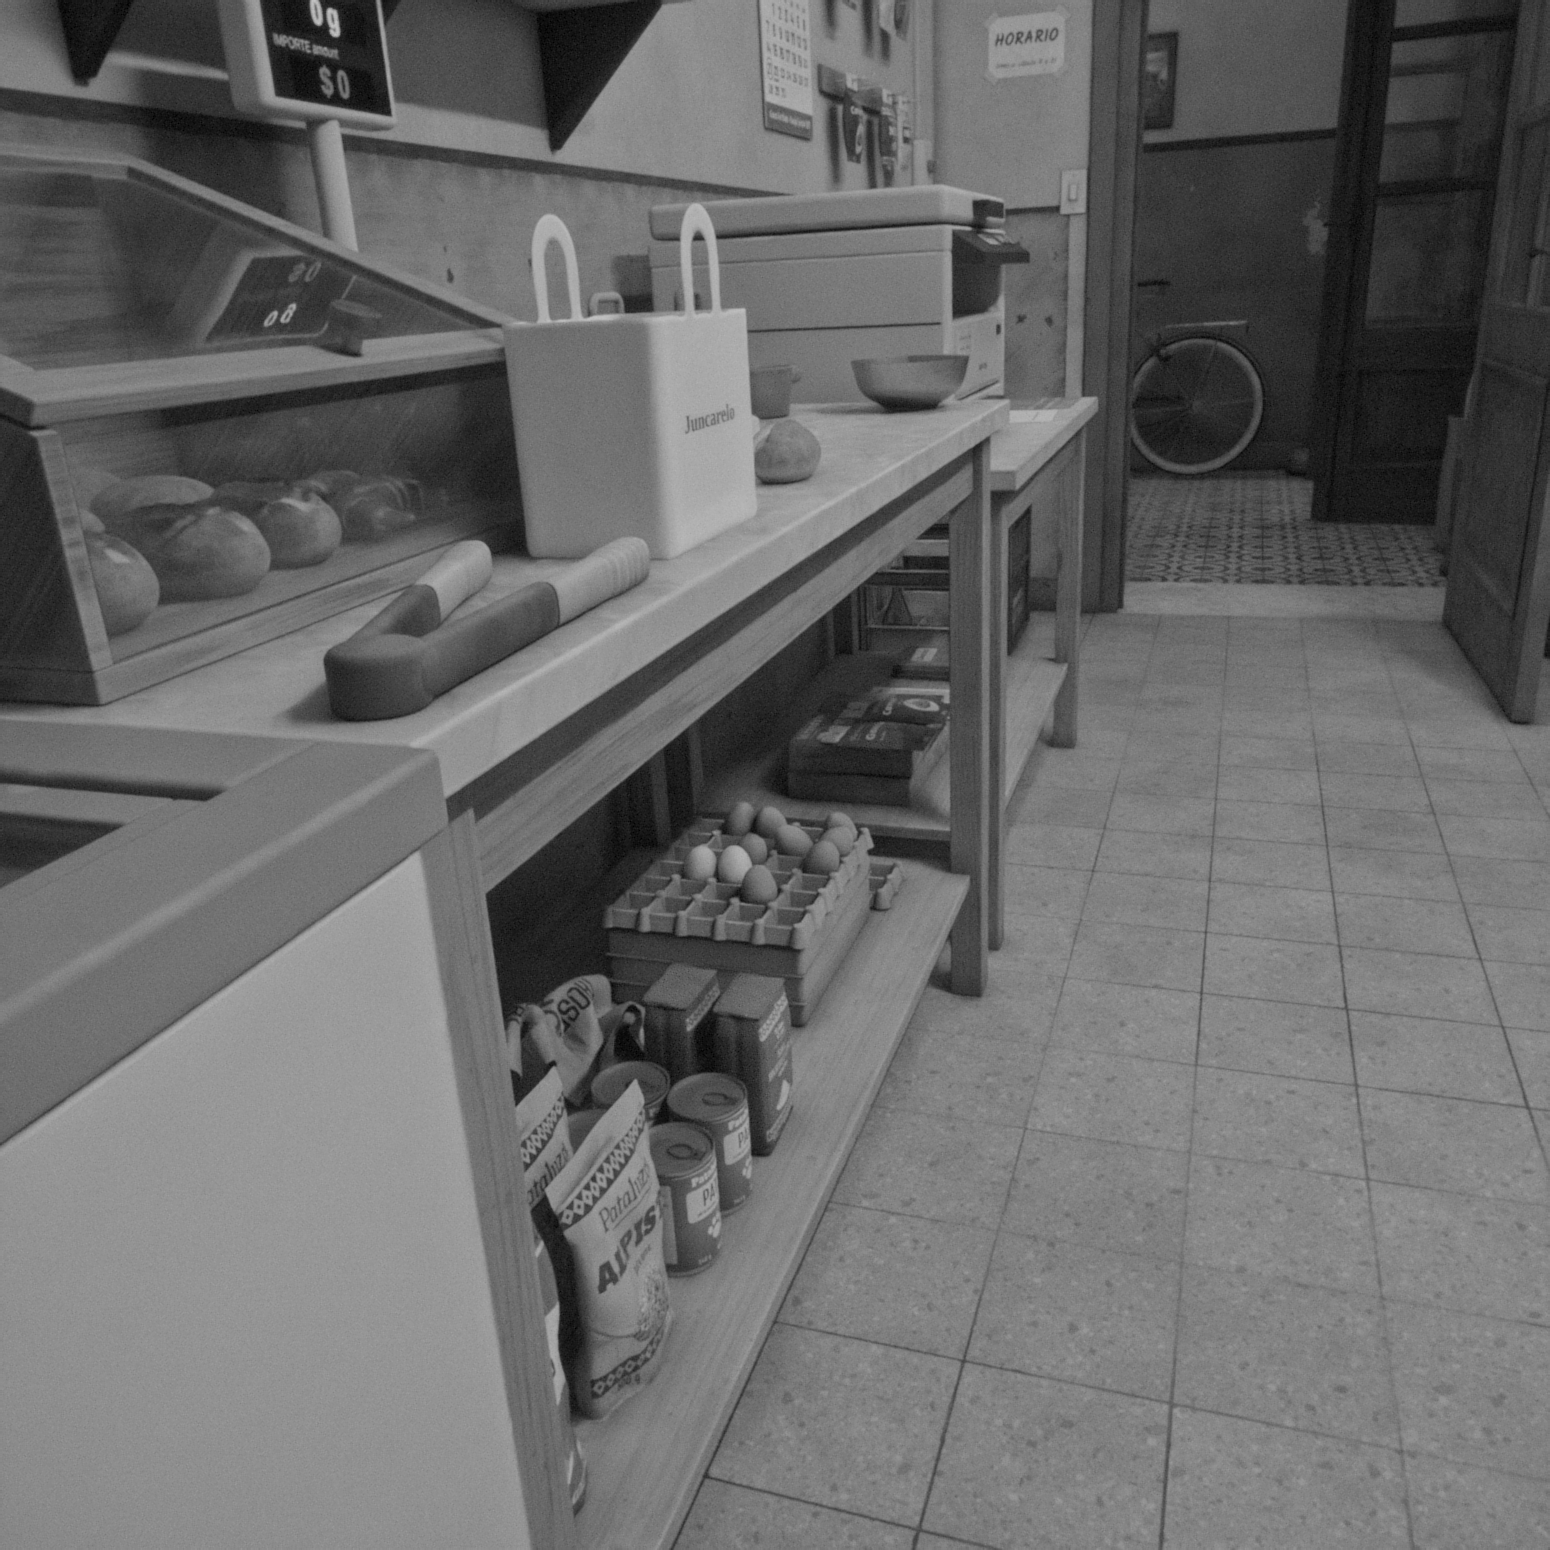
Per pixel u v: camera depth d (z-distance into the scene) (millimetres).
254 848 365
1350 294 5047
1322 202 6279
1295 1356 1311
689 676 859
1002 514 1879
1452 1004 1906
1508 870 2304
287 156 1296
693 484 852
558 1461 719
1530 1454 1192
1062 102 3705
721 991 1571
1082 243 3814
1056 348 3934
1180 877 2344
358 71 1180
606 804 2070
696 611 769
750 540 876
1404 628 3809
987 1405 1274
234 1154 359
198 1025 343
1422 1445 1207
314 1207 393
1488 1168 1564
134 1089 323
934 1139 1670
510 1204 649
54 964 305
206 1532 358
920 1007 1972
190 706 572
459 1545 487
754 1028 1282
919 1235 1504
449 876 577
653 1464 988
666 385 799
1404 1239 1459
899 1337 1361
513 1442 531
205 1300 352
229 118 1220
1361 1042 1826
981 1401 1279
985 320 2072
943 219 1778
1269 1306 1376
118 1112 319
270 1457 382
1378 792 2666
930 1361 1329
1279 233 6380
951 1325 1373
